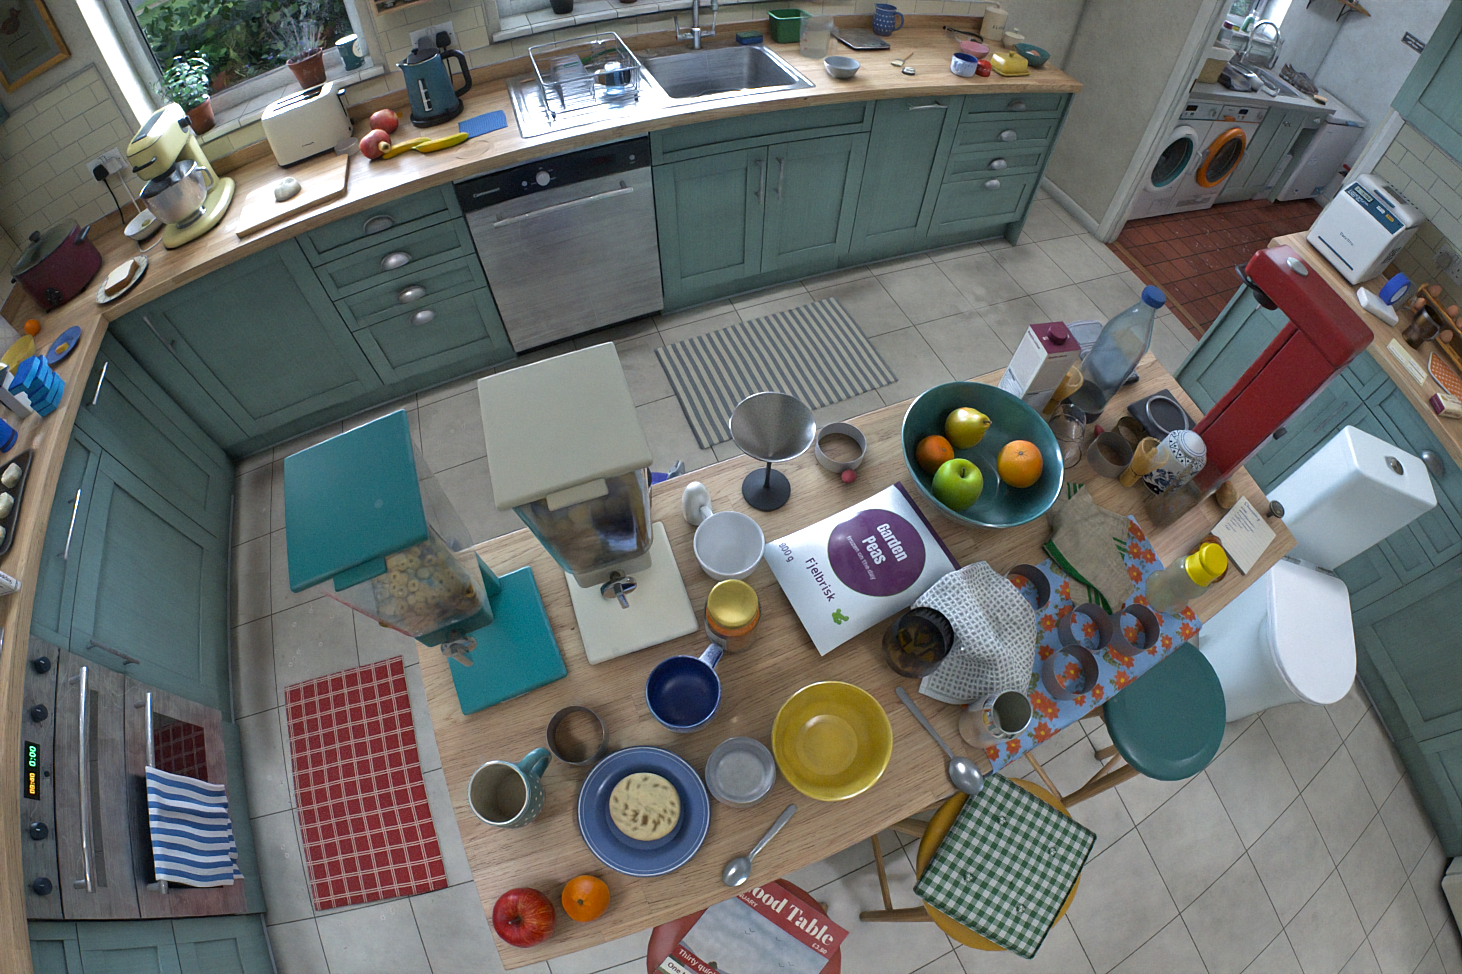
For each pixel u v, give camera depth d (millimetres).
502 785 695
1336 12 2741
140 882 764
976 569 861
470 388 2187
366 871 1280
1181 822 1432
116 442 1202
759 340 2359
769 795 718
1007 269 2711
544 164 1602
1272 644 1314
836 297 2522
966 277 2653
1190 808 1454
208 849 980
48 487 880
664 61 1889
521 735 739
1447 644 1246
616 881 647
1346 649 1275
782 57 1904
